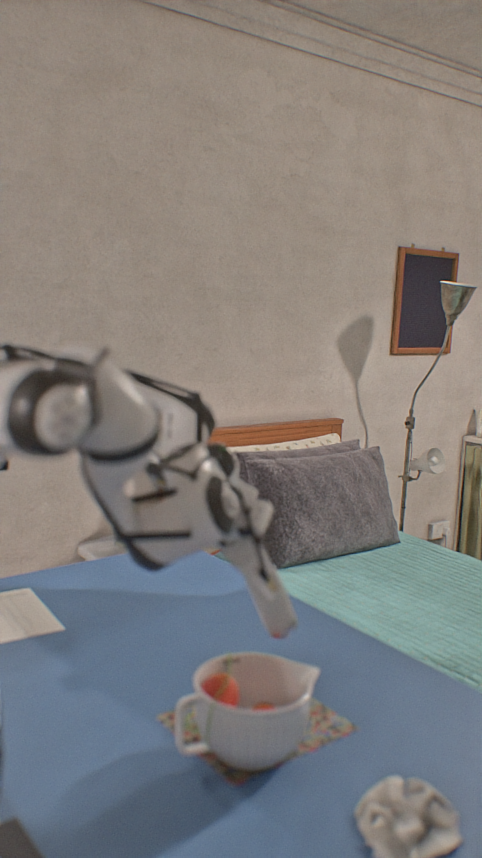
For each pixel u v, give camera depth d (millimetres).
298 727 1271
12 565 2706
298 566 2701
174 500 1131
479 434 4141
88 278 2700
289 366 3343
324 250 3355
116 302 2782
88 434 924
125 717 1440
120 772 1273
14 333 2570
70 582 2107
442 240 3823
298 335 3345
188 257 2936
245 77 2957
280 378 3323
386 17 3013
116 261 2755
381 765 1322
